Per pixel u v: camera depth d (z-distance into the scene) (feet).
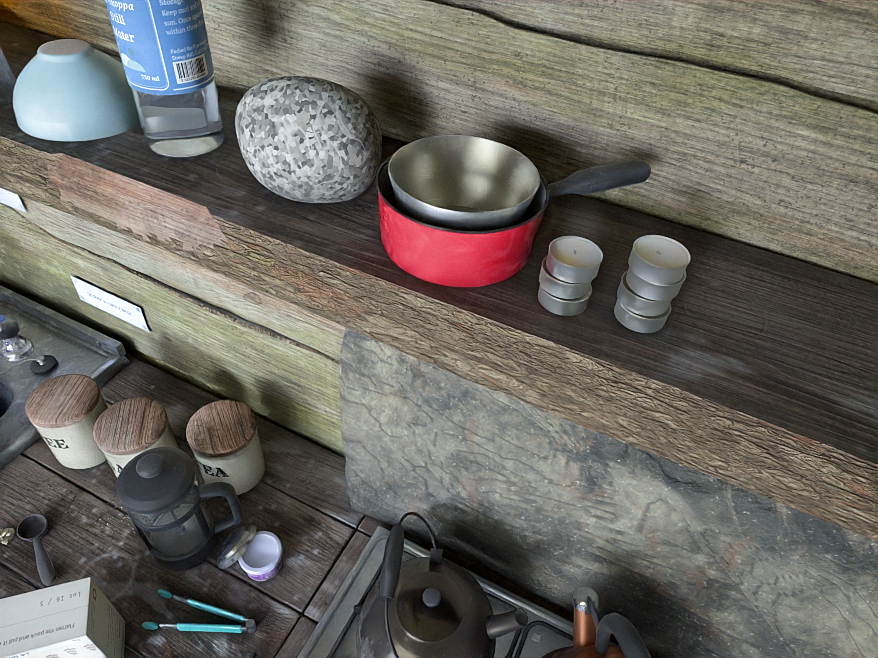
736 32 1.453
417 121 1.995
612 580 2.758
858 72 1.400
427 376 2.557
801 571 2.238
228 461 3.107
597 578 2.785
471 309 1.459
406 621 2.359
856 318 1.538
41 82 1.838
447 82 1.868
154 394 3.846
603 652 2.275
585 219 1.780
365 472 3.132
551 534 2.748
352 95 1.629
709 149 1.647
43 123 1.862
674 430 1.367
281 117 1.568
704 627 2.633
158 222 1.776
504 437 2.558
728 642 2.606
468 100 1.872
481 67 1.796
